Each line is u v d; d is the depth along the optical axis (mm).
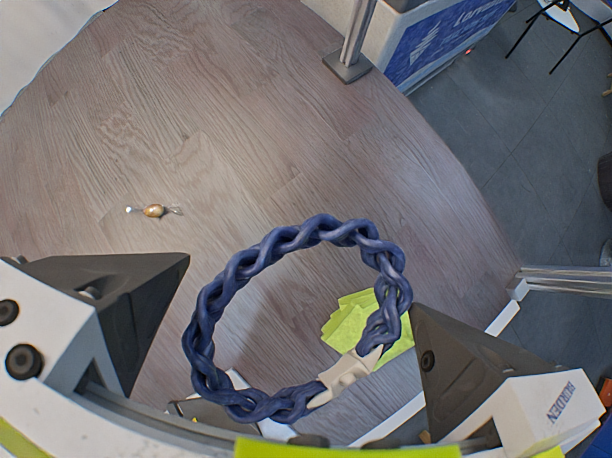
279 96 422
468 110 1271
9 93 379
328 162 417
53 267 57
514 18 1371
